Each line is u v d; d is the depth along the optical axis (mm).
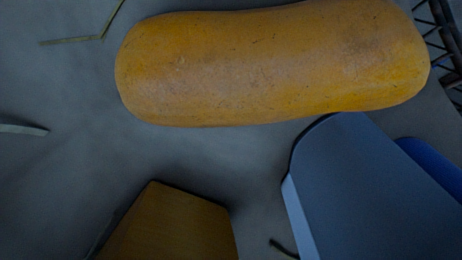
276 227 152
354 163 90
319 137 112
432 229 74
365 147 95
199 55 57
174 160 117
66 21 86
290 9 71
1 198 103
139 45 58
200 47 58
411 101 141
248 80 55
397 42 52
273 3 100
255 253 153
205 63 56
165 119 55
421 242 73
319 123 121
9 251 111
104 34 90
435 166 134
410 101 141
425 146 145
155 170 117
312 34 60
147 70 54
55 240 115
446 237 74
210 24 65
